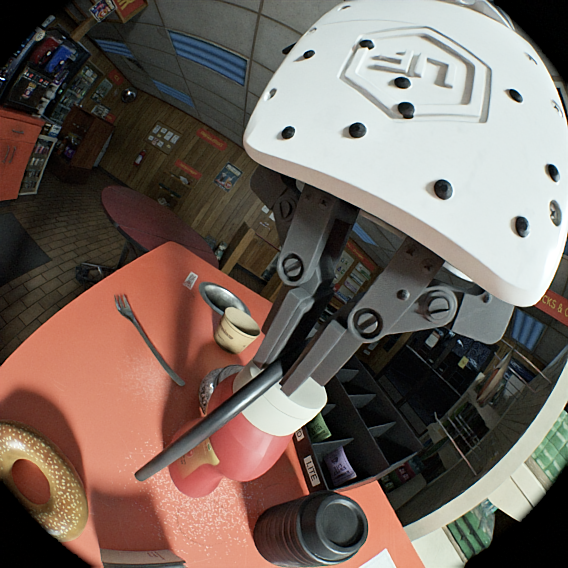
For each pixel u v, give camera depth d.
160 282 0.413
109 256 1.546
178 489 0.089
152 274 0.414
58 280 0.834
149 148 3.475
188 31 0.775
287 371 0.073
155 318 0.309
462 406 0.739
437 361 2.800
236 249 2.722
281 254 0.067
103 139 1.934
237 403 0.060
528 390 0.226
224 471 0.077
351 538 0.058
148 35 0.782
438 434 0.638
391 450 0.242
